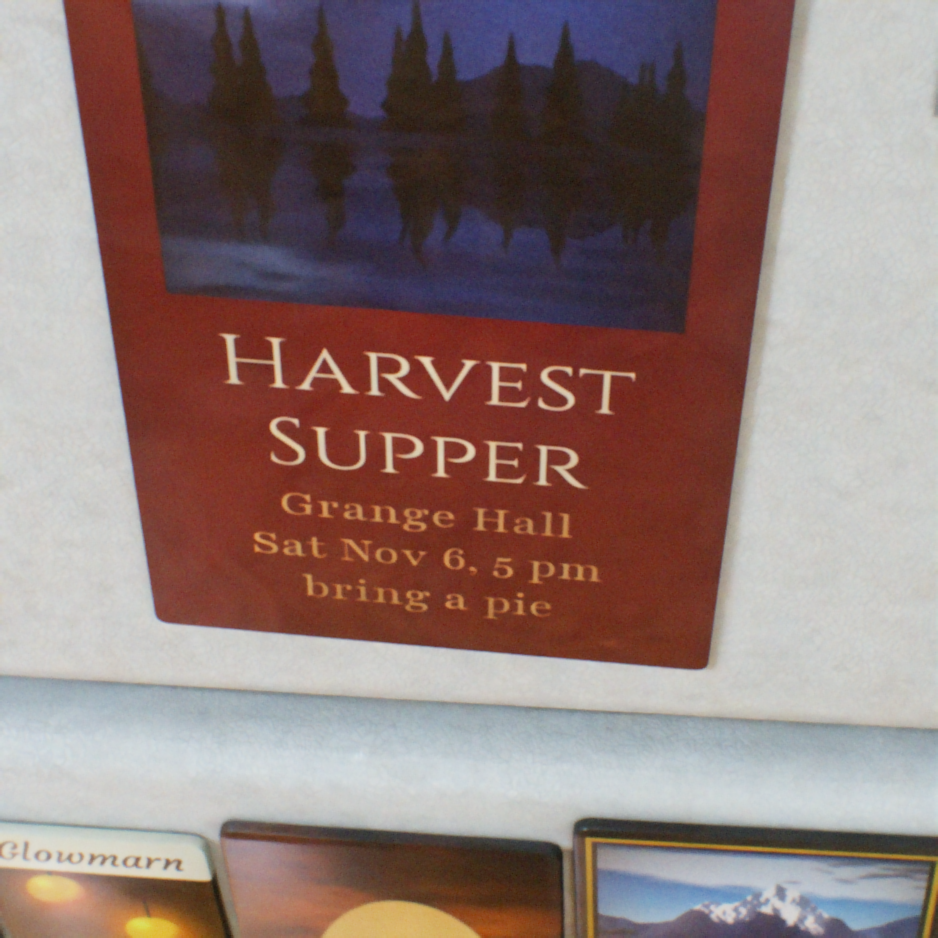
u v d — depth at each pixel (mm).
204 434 317
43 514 336
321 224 286
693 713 357
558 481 317
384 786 380
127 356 307
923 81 262
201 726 384
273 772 382
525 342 298
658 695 353
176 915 411
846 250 282
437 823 385
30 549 342
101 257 294
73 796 391
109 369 312
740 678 347
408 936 408
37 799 393
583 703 357
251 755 381
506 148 274
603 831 377
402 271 291
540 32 261
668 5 256
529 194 279
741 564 328
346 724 382
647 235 282
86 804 393
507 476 317
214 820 392
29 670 367
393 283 292
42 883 408
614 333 295
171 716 385
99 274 299
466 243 286
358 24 263
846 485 313
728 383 299
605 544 326
